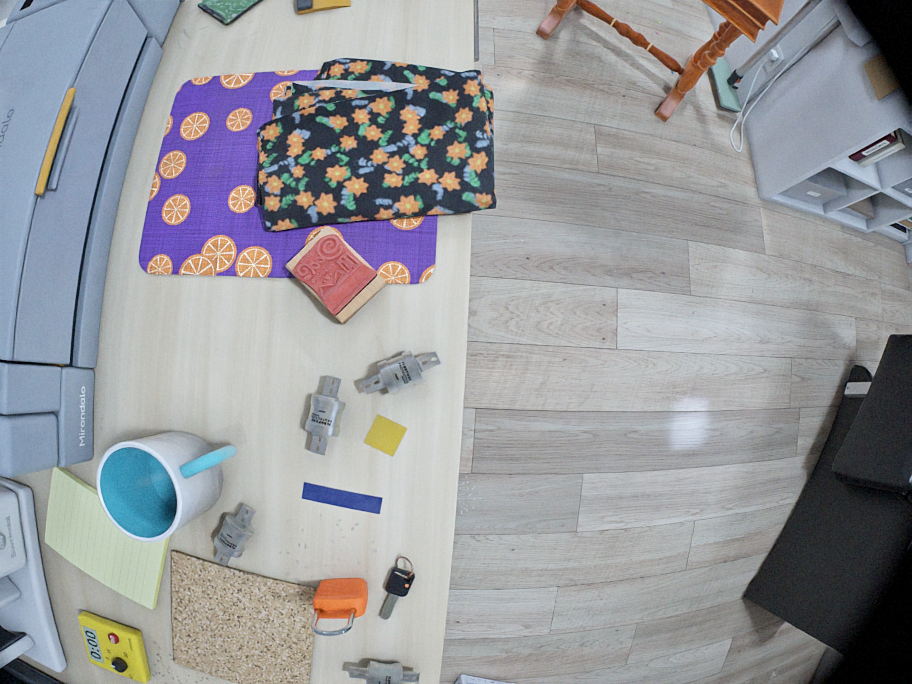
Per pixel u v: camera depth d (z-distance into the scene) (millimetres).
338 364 424
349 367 424
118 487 343
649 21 1466
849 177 1189
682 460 1310
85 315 389
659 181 1393
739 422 1324
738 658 1233
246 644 389
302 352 424
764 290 1369
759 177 1384
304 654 389
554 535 1284
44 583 379
